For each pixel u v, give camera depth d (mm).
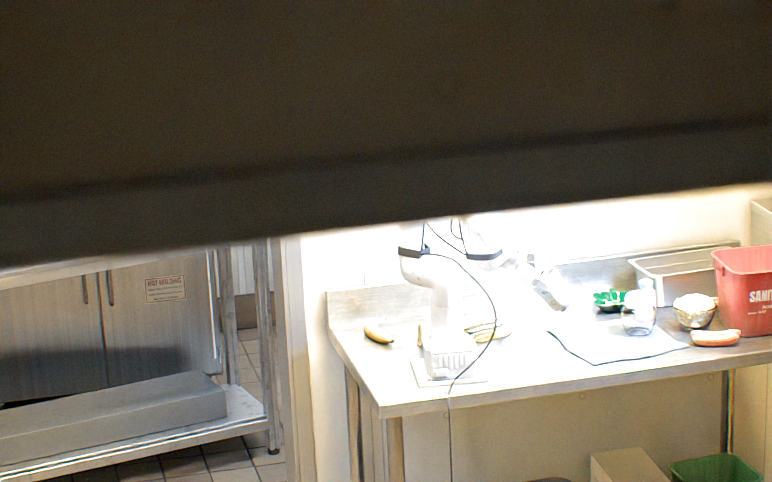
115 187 1302
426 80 1343
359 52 1324
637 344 4469
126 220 1308
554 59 1364
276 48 1307
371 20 1319
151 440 5887
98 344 6275
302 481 4855
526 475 5033
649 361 4357
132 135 1299
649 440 5102
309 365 4769
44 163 1288
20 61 1262
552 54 1362
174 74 1294
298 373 4759
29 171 1287
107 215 1304
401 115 1347
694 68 1395
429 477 4958
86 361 6282
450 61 1344
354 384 4717
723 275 4495
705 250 4885
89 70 1277
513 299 4827
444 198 1366
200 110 1306
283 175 1329
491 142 1371
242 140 1321
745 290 4427
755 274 4413
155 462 6075
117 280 6206
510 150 1368
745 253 4612
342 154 1344
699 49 1392
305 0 1302
